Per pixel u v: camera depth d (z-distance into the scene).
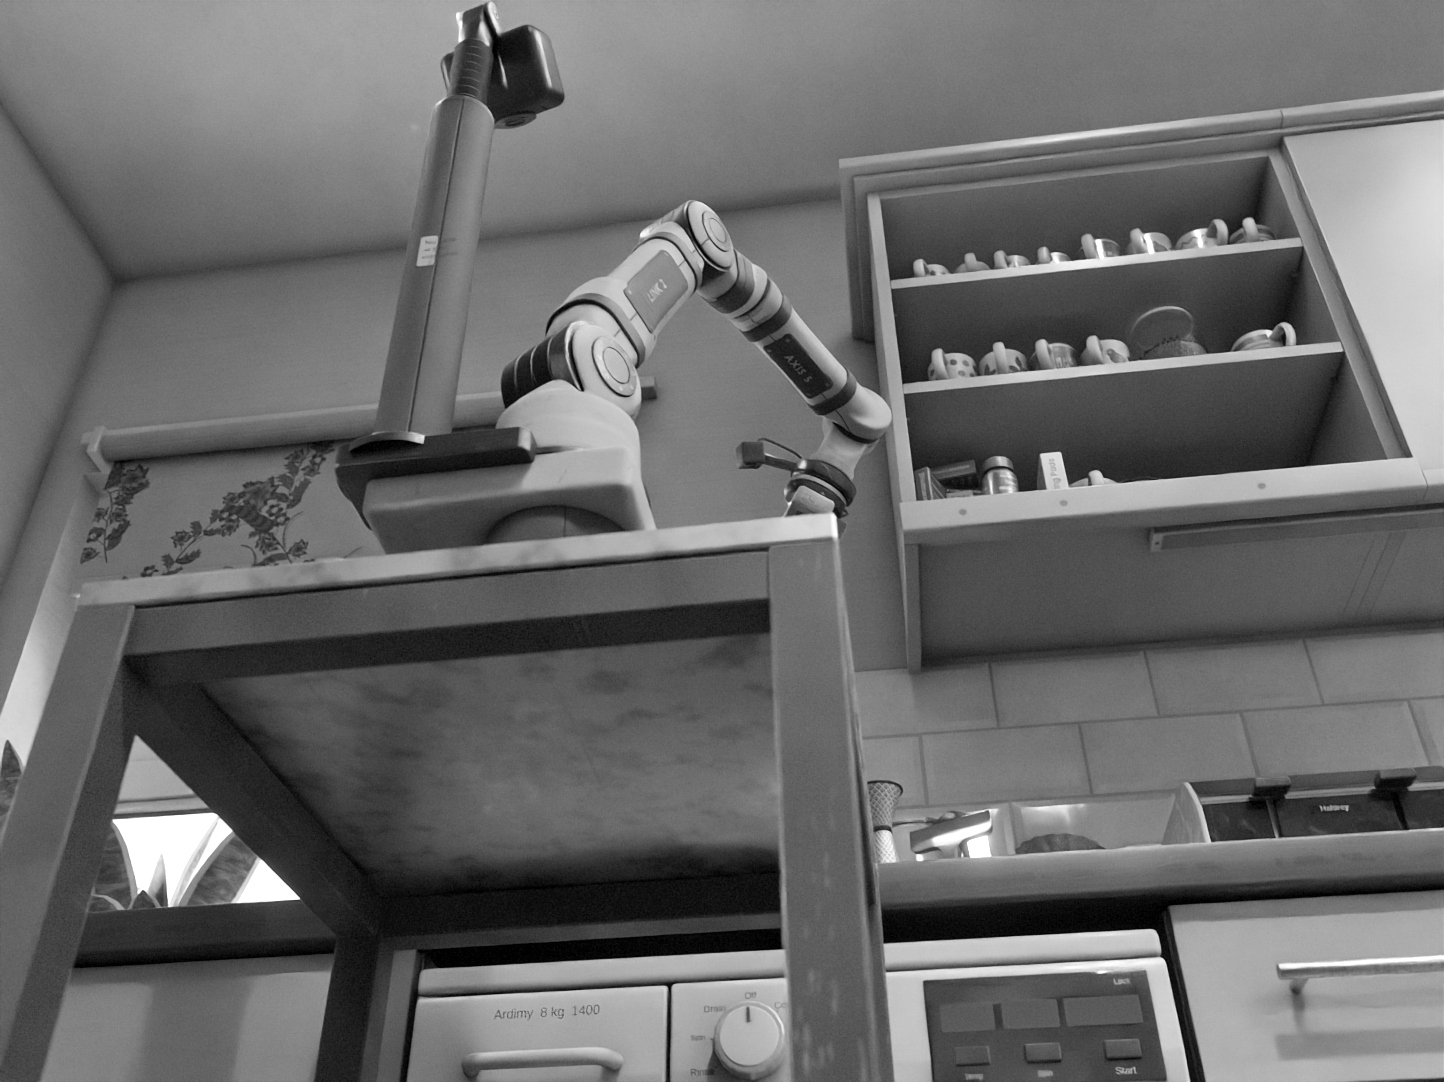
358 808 0.866
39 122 2.403
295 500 2.248
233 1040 1.130
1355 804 1.362
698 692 0.754
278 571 0.679
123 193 2.529
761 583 0.634
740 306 1.287
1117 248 1.992
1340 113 1.974
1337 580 1.793
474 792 0.850
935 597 1.817
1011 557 1.746
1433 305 1.764
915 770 1.840
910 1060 1.029
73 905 0.607
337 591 0.668
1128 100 2.384
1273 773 1.769
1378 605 1.841
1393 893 1.074
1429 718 1.785
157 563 2.208
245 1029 1.134
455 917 0.961
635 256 1.146
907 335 2.015
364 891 0.943
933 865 1.117
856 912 0.534
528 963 1.197
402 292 1.006
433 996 1.121
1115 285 1.939
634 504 0.885
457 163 1.083
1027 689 1.888
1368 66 2.334
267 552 2.190
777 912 0.930
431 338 0.969
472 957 1.184
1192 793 1.402
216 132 2.423
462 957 1.184
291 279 2.627
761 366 2.326
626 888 0.955
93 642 0.669
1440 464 1.618
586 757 0.814
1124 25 2.268
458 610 0.650
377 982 0.947
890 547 2.069
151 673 0.675
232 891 1.910
